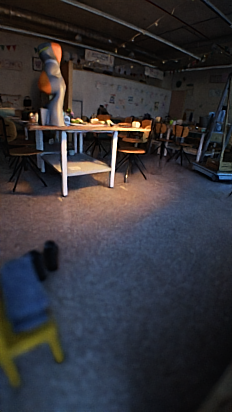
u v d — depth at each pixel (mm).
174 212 1952
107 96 6436
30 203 1857
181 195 2401
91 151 4463
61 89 1597
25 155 1993
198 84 9383
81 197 2090
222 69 8226
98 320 854
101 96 6309
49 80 1517
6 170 2736
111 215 1787
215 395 507
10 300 556
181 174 3311
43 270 1011
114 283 1069
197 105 9714
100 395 588
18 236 1367
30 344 542
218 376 658
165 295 1016
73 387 602
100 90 6196
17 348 510
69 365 666
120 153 4518
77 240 1401
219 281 1129
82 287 1022
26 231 1434
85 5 3874
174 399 589
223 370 678
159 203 2122
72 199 2025
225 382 539
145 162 3885
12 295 570
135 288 1048
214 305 967
